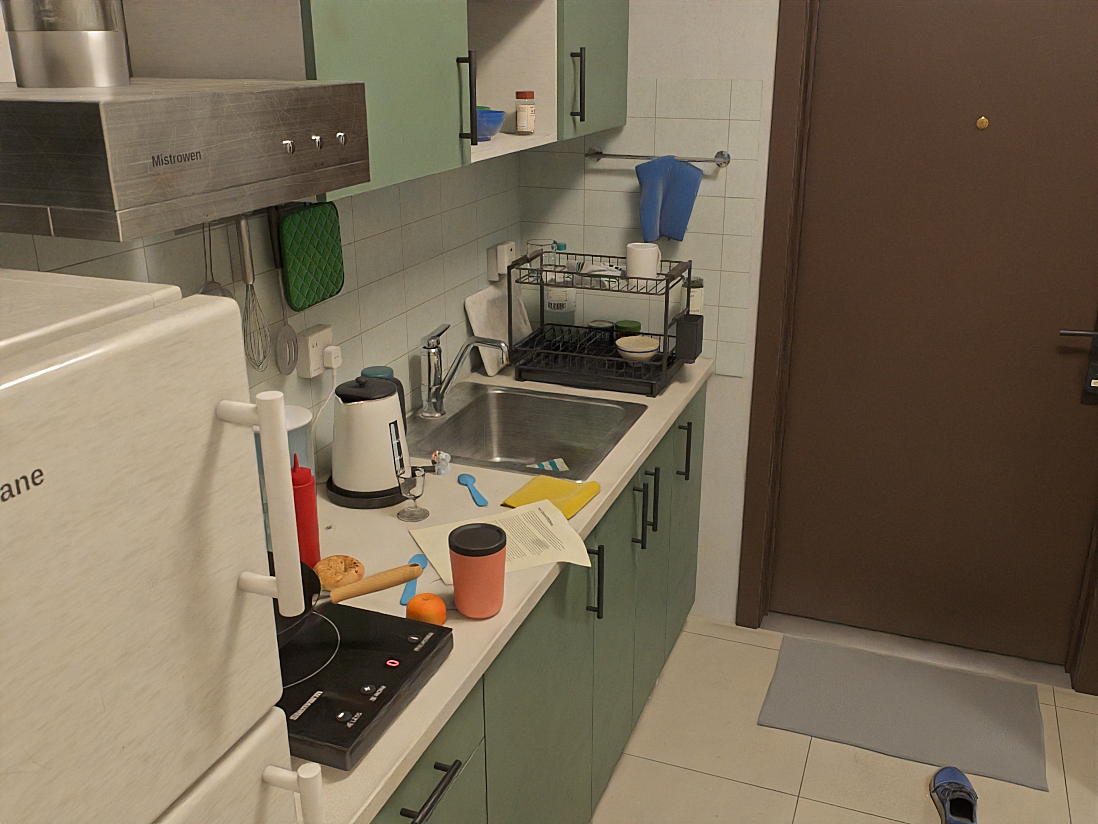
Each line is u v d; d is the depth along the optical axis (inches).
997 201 100.86
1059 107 96.28
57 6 44.21
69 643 28.68
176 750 33.67
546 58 88.22
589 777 86.33
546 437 101.27
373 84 59.94
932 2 97.23
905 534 115.56
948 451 110.71
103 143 36.55
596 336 112.28
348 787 48.15
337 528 73.53
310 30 53.82
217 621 34.87
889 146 102.79
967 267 103.87
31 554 27.03
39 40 44.37
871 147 103.43
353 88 50.93
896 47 99.62
